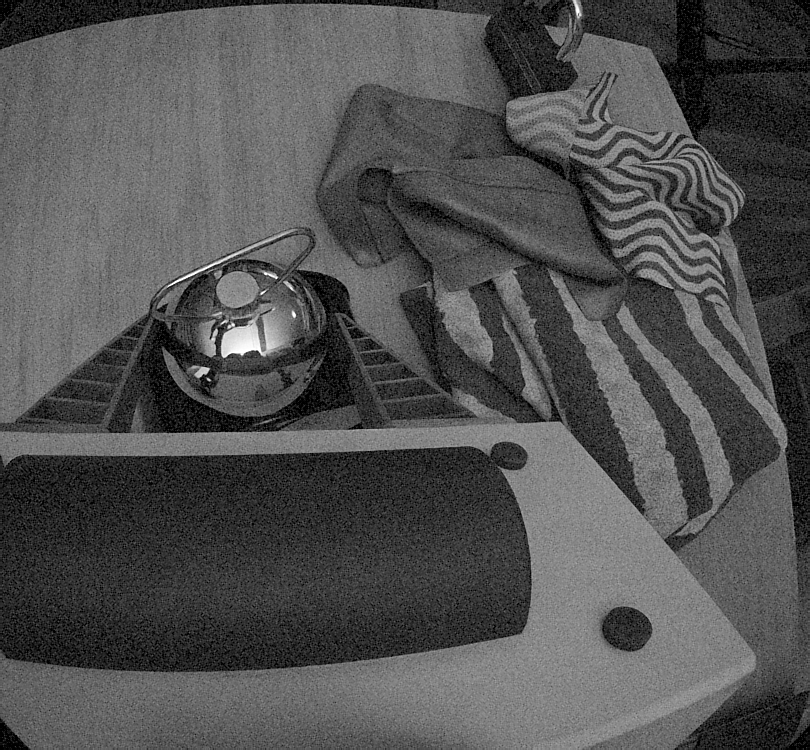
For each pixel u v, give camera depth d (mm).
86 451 72
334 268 292
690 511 246
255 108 300
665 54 1569
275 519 51
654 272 310
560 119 302
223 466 56
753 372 292
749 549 328
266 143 297
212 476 54
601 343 274
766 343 988
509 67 337
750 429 258
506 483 60
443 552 53
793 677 322
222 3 577
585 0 1524
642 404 258
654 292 313
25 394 236
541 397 273
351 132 298
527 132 316
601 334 279
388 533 53
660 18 1633
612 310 286
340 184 280
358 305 291
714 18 1783
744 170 1533
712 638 55
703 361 290
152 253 268
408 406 126
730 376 284
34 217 253
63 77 272
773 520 340
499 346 272
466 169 299
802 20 2066
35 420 94
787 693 317
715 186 326
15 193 252
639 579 65
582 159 321
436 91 336
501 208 292
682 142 334
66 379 111
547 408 275
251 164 292
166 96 287
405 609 51
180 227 274
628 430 252
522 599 54
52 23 436
